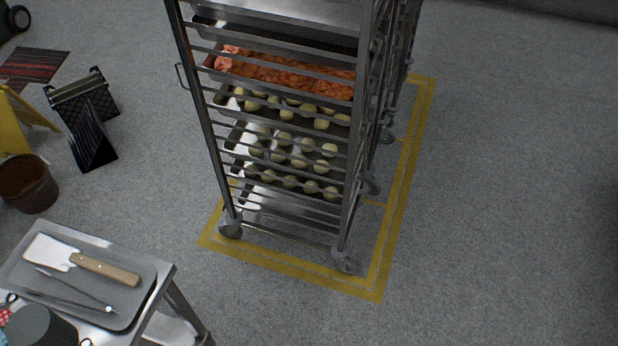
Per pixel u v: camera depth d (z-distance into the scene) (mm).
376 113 1929
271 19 1127
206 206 2380
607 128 2702
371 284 2124
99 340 1142
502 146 2618
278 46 1192
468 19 3341
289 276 2149
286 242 2256
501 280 2133
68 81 2953
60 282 1231
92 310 1185
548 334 1981
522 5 3396
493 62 3055
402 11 1901
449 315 2035
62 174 2505
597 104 2822
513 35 3230
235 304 2068
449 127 2706
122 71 3008
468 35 3228
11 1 3510
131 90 2899
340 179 1706
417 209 2367
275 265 2182
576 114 2770
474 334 1984
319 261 2195
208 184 2464
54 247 1278
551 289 2104
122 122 2735
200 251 2227
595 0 3071
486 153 2588
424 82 2936
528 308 2051
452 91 2888
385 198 2408
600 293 2090
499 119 2744
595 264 2177
